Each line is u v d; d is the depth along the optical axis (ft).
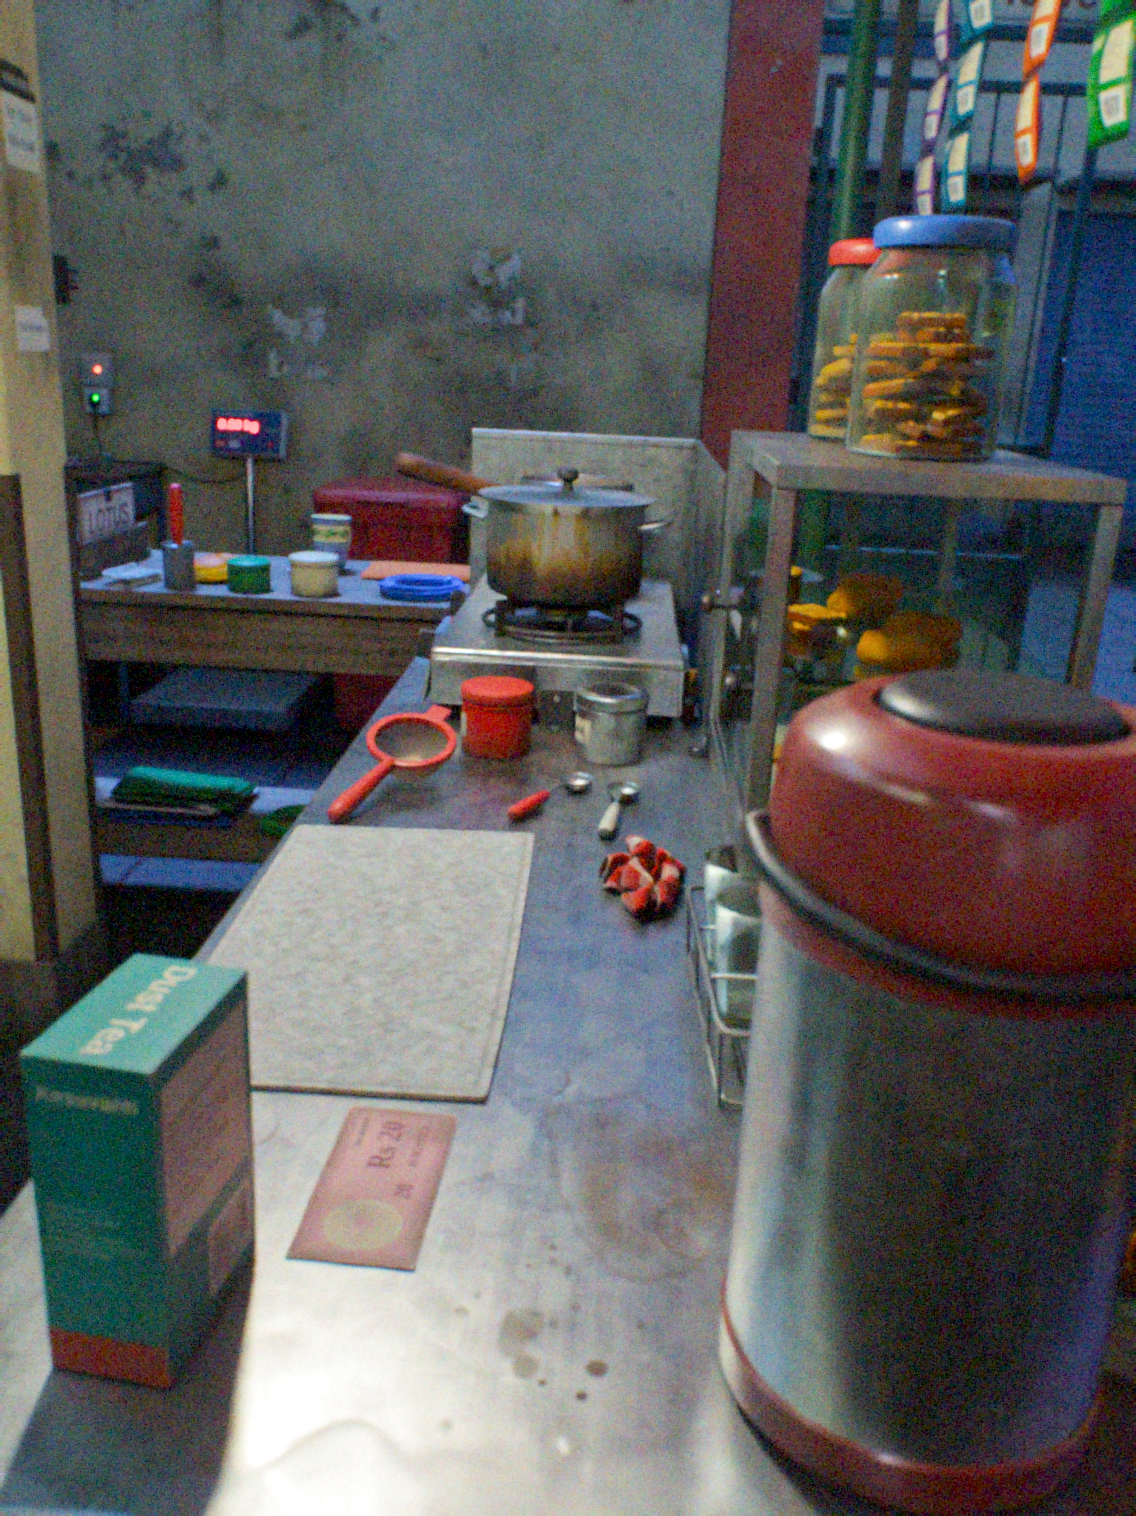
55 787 7.599
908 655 3.286
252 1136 1.935
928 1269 1.486
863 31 6.709
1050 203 14.012
